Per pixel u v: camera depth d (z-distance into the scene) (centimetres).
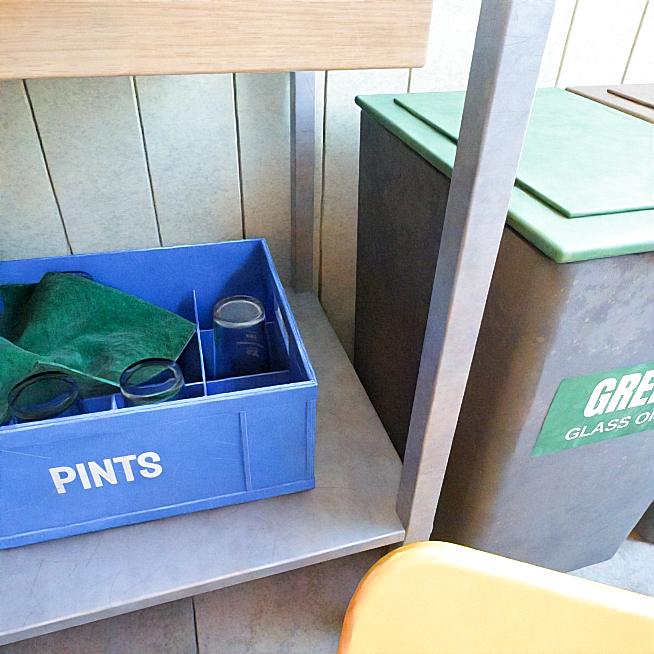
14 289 75.5
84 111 80.9
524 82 35.0
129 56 28.5
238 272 83.3
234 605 81.5
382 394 94.1
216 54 29.6
